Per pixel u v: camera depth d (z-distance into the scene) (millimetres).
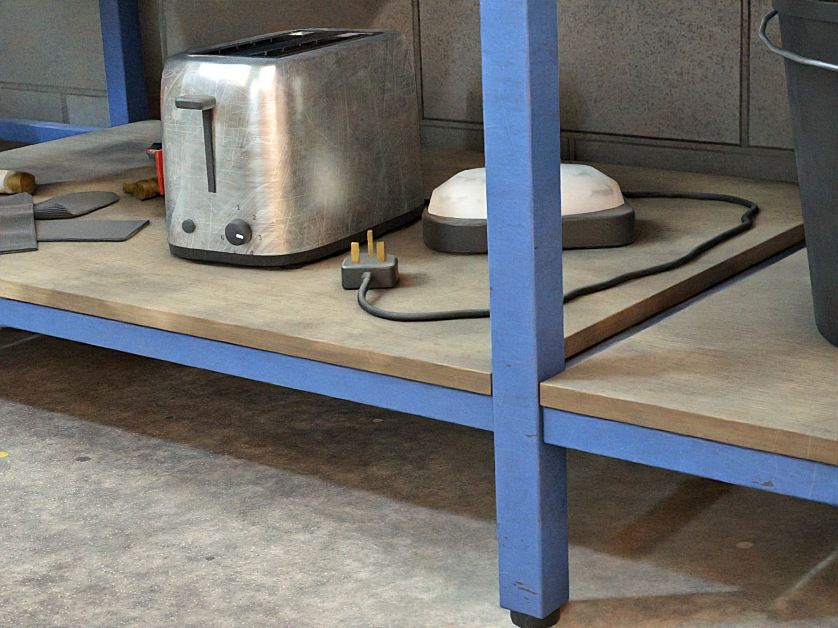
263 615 1318
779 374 1205
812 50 1177
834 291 1235
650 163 1945
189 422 1755
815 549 1390
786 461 1106
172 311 1432
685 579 1347
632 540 1423
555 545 1263
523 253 1188
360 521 1487
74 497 1570
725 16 1841
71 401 1837
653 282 1453
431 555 1412
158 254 1627
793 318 1334
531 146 1164
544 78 1165
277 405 1795
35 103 2579
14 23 2563
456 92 2088
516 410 1227
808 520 1447
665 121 1919
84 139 2261
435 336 1330
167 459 1655
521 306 1201
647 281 1457
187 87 1537
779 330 1305
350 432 1705
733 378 1201
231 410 1786
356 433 1702
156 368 1937
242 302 1450
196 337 1425
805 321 1325
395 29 2122
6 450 1699
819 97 1184
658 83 1913
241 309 1429
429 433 1693
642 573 1361
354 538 1452
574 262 1530
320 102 1536
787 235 1612
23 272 1583
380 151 1627
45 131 2493
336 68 1555
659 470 1571
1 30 2585
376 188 1627
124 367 1946
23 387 1892
